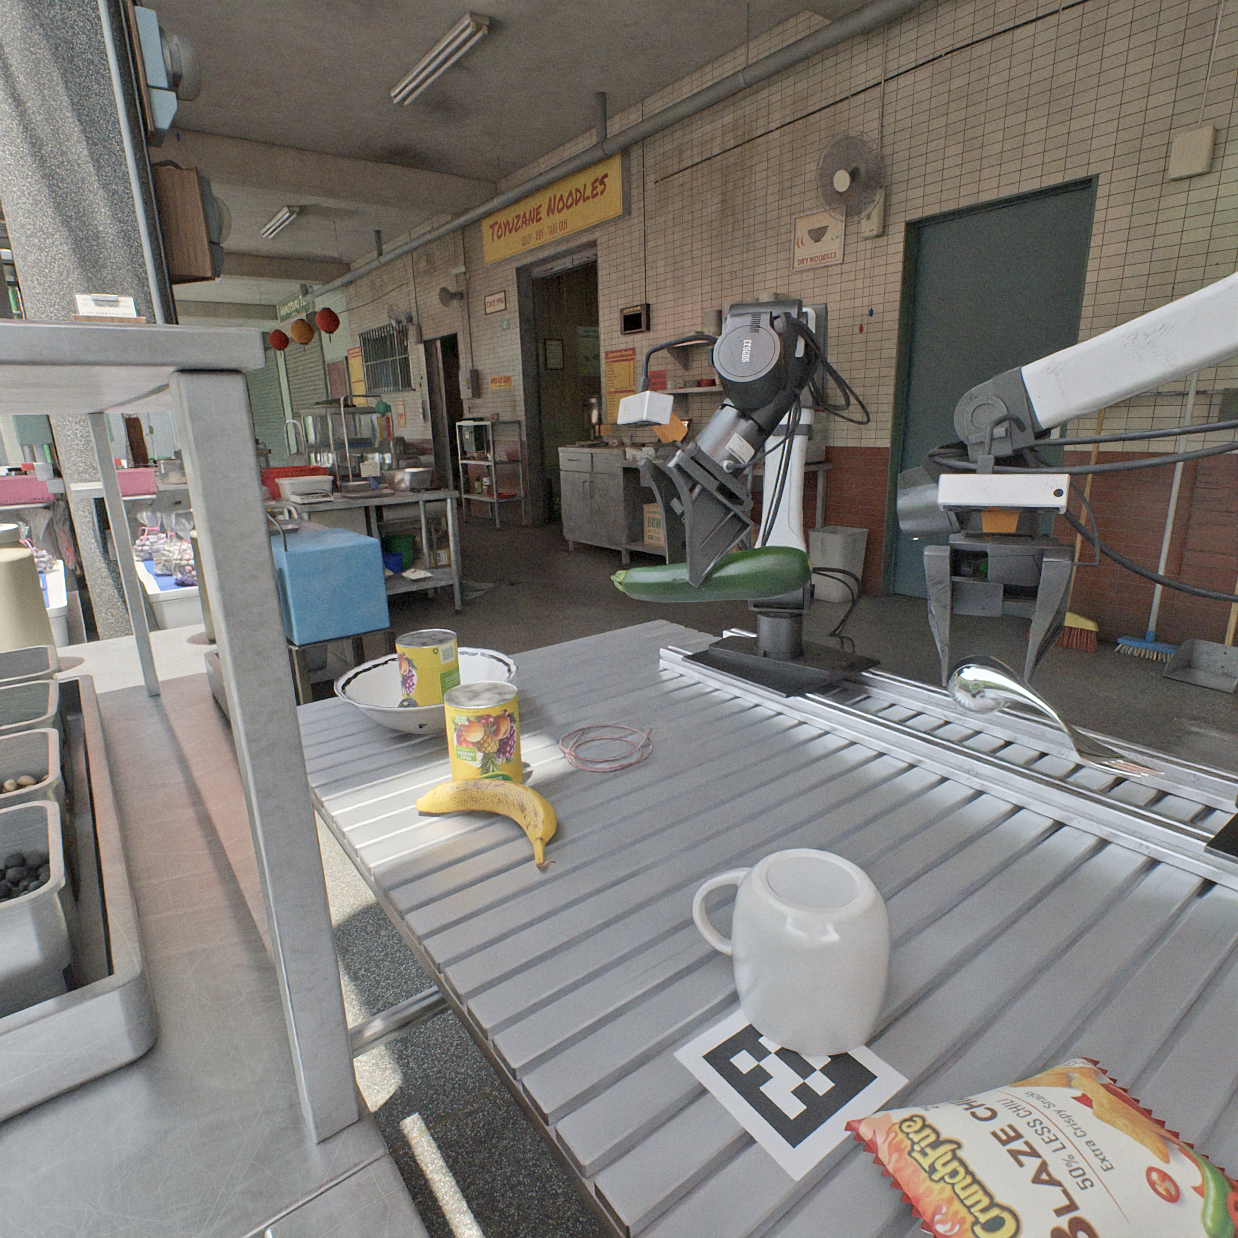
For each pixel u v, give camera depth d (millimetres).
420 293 8967
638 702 1008
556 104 5418
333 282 10257
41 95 1870
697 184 5125
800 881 464
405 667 917
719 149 4916
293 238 9085
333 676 3017
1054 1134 338
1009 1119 350
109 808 499
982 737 861
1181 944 527
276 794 270
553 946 547
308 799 278
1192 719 2683
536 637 3934
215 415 235
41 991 346
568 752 844
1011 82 3466
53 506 3965
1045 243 3572
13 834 415
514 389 7605
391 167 6575
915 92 3827
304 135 5847
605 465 5744
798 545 956
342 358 11505
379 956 1628
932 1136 354
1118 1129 340
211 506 239
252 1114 324
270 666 260
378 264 8911
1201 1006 488
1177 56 2975
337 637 2186
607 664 1158
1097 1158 328
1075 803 668
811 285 4539
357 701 925
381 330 10154
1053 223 3529
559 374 8085
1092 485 3502
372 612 2233
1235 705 2791
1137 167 3144
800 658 1012
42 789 439
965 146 3680
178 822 565
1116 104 3162
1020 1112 353
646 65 4855
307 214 8061
